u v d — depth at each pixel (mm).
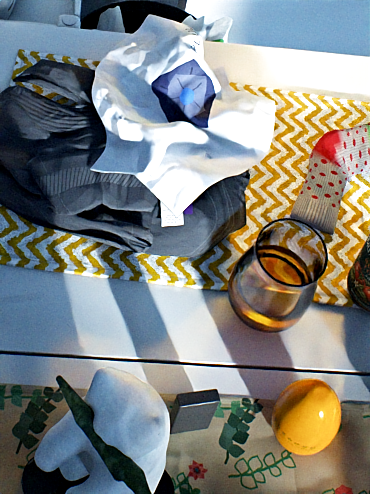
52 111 1014
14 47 1128
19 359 873
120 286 937
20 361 871
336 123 1116
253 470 835
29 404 845
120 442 678
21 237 953
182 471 826
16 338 886
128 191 951
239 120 1005
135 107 1010
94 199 942
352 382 906
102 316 913
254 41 2138
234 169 971
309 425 805
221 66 1108
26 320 899
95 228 938
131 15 1965
